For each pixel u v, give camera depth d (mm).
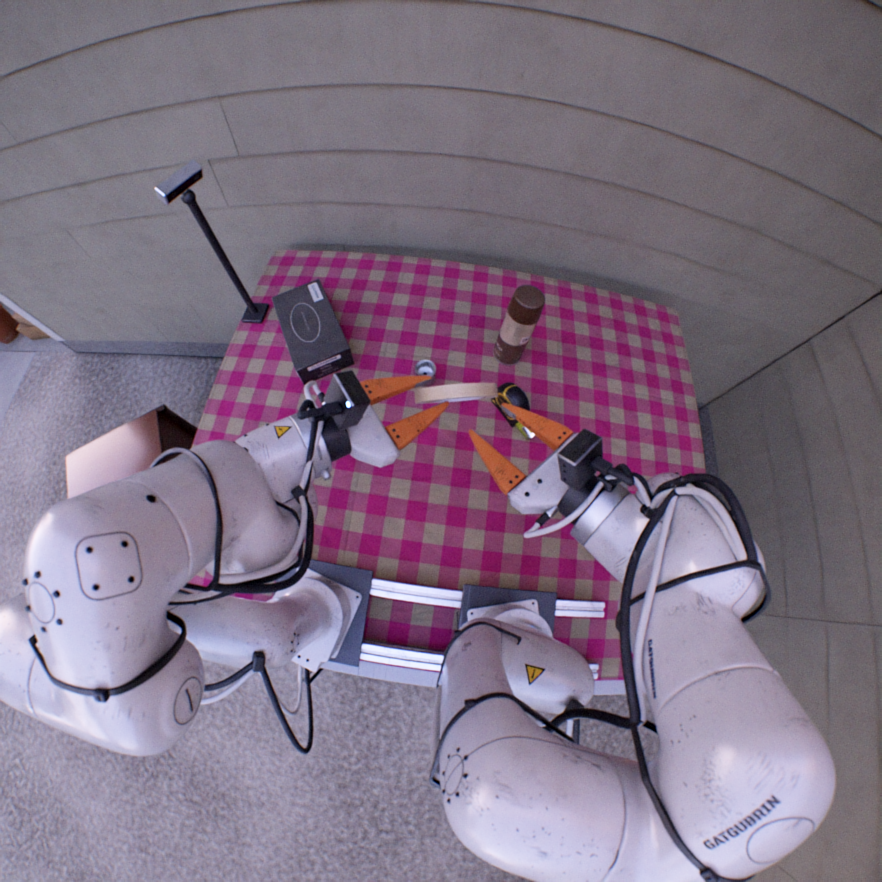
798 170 482
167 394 1616
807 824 76
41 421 1552
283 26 421
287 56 471
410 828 1016
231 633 312
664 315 862
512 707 185
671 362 809
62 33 362
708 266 802
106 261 1008
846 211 515
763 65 350
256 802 1024
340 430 375
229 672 1208
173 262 1033
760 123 436
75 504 128
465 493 689
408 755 1127
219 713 1145
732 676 130
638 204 693
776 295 812
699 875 88
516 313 625
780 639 895
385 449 394
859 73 299
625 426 744
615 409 757
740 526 183
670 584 201
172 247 960
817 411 892
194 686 166
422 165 702
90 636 114
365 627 602
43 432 1530
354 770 1098
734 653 141
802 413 952
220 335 1486
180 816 970
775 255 693
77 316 1347
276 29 424
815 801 77
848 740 570
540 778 134
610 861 107
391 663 555
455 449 718
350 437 389
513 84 500
